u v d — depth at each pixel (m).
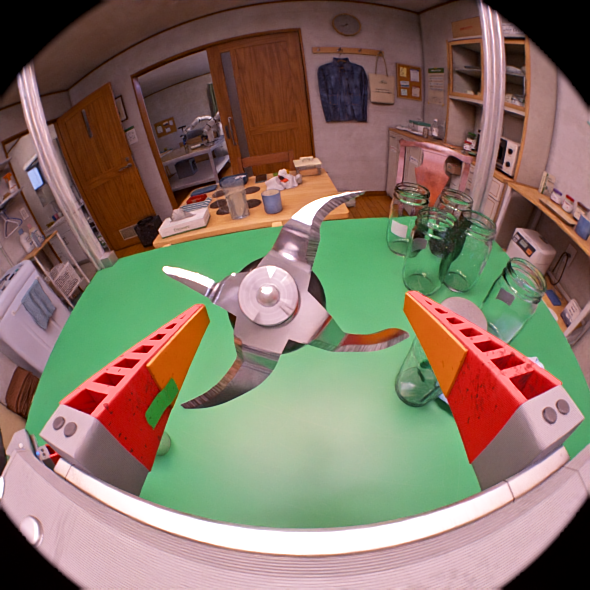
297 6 0.954
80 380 0.318
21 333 0.830
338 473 0.212
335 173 2.406
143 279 0.498
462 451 0.195
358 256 0.453
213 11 0.900
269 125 1.993
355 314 0.359
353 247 0.475
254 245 0.521
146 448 0.051
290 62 1.476
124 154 1.725
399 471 0.200
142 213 2.276
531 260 0.762
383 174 2.391
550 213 0.546
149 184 2.305
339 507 0.184
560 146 0.477
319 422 0.256
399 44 1.196
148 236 2.363
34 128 0.214
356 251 0.465
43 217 2.210
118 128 1.499
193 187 3.759
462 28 0.464
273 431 0.255
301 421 0.260
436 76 1.259
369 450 0.224
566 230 0.471
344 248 0.475
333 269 0.435
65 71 0.681
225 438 0.252
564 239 0.681
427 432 0.223
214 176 3.177
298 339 0.079
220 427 0.262
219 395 0.084
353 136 2.073
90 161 1.651
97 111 1.276
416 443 0.218
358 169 2.362
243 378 0.084
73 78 0.911
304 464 0.224
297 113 1.904
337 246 0.482
